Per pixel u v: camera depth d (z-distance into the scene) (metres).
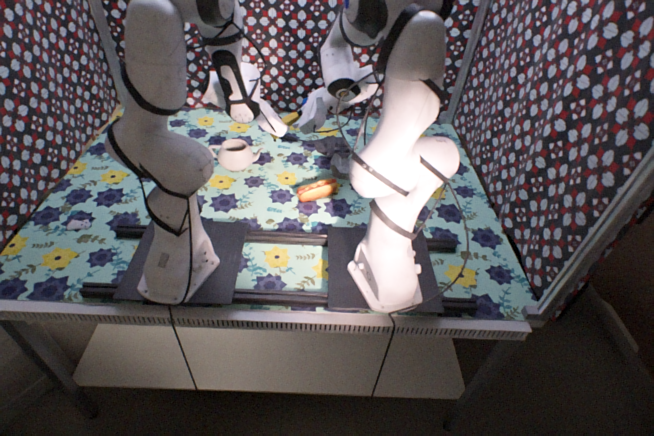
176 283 0.937
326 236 1.161
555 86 1.049
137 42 0.685
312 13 1.505
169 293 0.954
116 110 1.924
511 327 0.995
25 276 1.029
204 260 1.006
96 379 1.423
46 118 1.250
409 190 0.844
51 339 1.504
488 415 1.626
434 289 1.023
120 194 1.294
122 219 1.207
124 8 1.493
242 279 1.059
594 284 2.186
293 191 1.353
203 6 0.717
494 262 1.154
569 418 1.635
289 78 1.672
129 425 1.524
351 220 1.258
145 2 0.670
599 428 1.611
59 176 1.329
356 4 0.702
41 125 1.228
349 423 1.574
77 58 1.415
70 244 1.120
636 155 0.770
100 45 1.570
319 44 1.122
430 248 1.167
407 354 1.562
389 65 0.725
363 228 1.181
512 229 1.230
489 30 1.448
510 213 1.226
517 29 1.255
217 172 1.412
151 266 0.939
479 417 1.618
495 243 1.214
